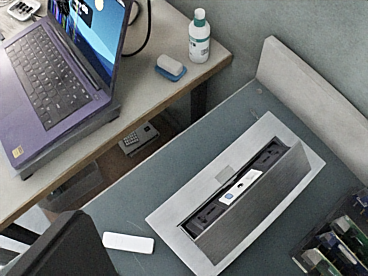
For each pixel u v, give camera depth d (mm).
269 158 483
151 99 664
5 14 819
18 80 627
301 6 469
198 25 606
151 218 468
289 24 521
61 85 615
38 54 656
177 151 591
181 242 452
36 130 573
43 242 68
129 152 1143
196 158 584
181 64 664
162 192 559
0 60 657
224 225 429
